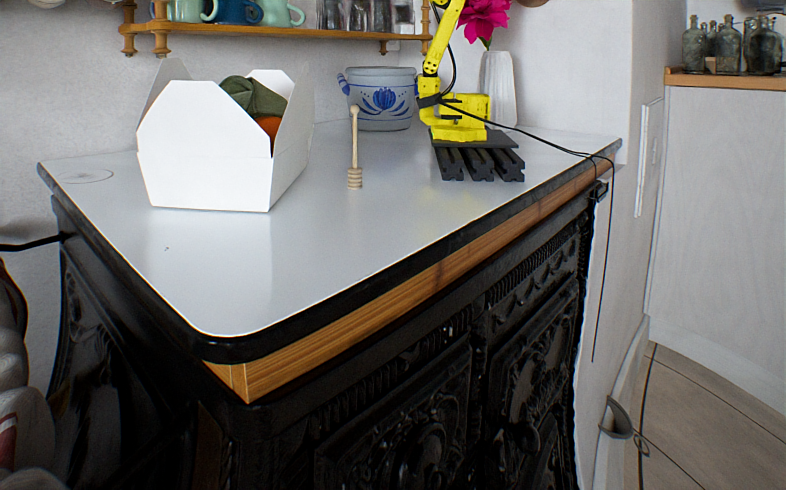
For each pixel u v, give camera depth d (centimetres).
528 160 75.3
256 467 28.6
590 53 100.2
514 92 101.8
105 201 51.7
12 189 66.1
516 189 59.5
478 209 51.9
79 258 59.8
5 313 42.5
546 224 63.3
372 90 99.1
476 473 52.0
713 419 115.5
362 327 36.7
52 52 70.1
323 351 33.5
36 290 69.0
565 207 69.6
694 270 121.2
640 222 113.3
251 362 28.6
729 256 115.8
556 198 68.6
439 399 41.8
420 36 115.0
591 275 80.3
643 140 103.6
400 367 39.3
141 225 45.3
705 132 119.7
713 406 118.6
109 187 57.3
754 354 115.5
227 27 75.1
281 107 59.0
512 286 56.1
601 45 98.5
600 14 98.5
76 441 55.2
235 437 28.6
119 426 47.1
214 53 93.0
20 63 66.4
